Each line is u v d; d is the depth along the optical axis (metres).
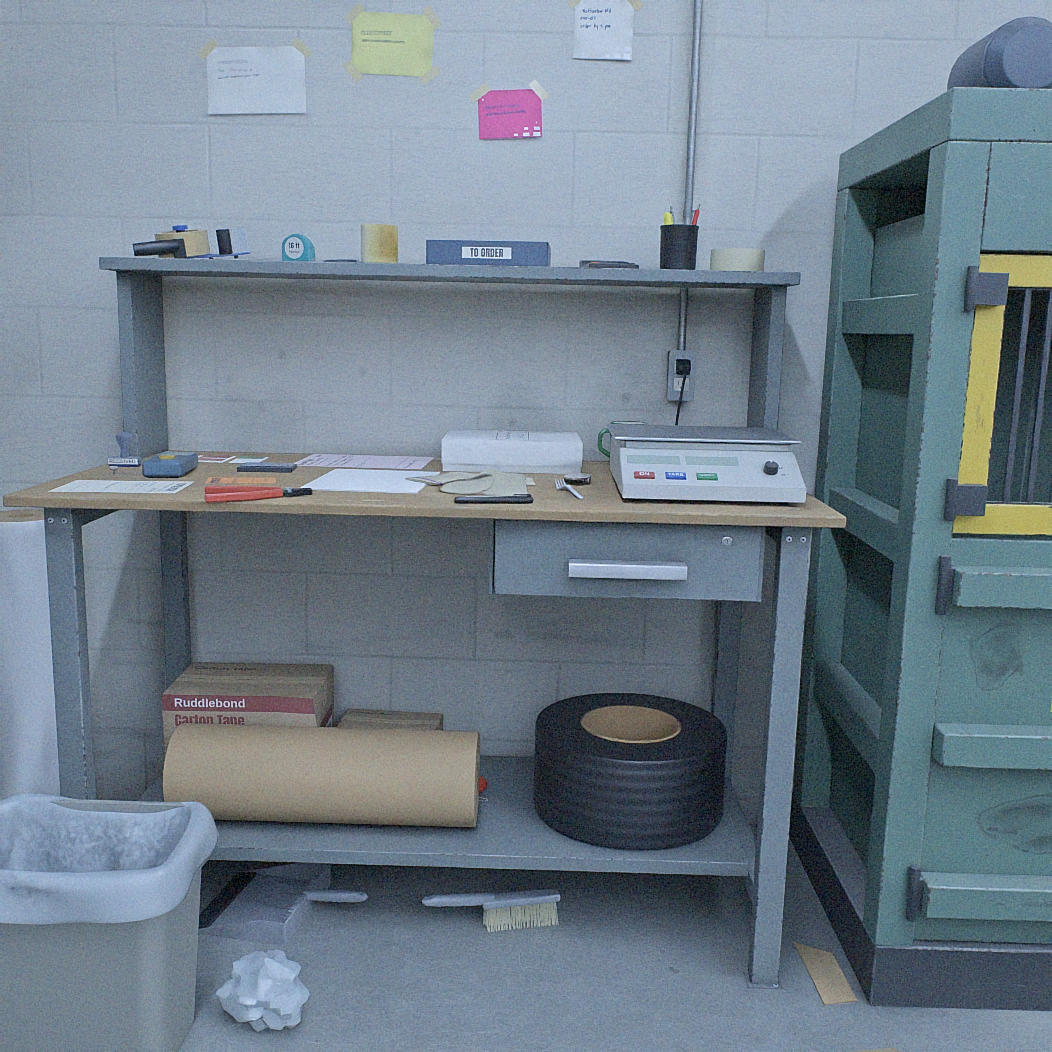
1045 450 2.348
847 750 2.360
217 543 2.556
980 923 1.932
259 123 2.381
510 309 2.443
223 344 2.471
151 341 2.361
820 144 2.365
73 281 2.452
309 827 2.159
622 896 2.309
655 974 2.032
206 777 2.097
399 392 2.483
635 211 2.399
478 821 2.202
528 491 1.987
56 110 2.384
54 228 2.431
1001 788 1.885
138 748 2.655
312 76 2.361
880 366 2.199
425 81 2.356
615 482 2.130
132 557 2.567
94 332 2.472
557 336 2.452
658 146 2.373
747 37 2.328
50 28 2.353
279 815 2.124
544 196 2.397
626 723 2.355
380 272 2.170
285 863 2.417
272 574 2.568
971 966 1.932
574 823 2.121
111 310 2.462
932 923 1.934
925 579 1.804
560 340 2.454
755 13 2.319
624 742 2.149
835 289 2.303
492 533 1.866
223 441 2.512
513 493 1.927
